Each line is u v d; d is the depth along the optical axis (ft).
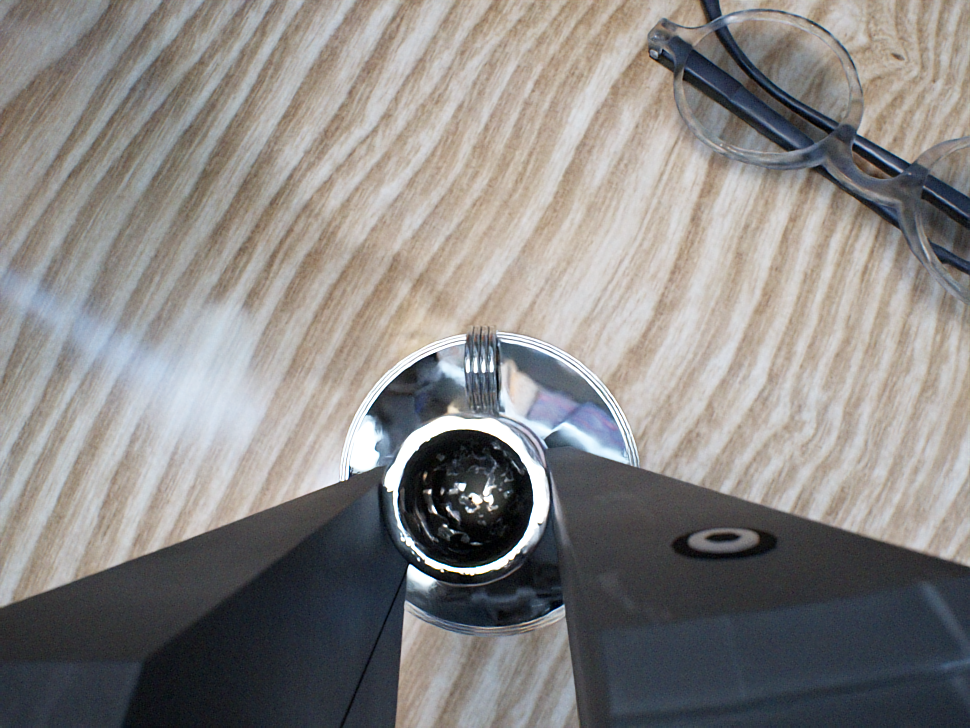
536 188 0.551
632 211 0.542
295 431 0.532
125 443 0.540
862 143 0.496
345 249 0.554
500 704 0.487
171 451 0.536
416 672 0.495
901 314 0.512
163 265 0.564
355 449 0.513
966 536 0.481
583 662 0.189
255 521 0.266
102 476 0.537
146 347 0.553
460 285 0.542
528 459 0.337
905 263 0.519
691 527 0.182
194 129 0.583
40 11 0.622
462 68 0.573
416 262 0.547
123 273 0.565
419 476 0.398
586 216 0.544
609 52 0.566
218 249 0.562
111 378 0.551
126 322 0.558
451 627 0.491
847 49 0.552
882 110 0.541
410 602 0.492
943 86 0.541
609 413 0.504
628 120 0.555
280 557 0.200
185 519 0.526
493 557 0.344
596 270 0.536
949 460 0.491
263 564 0.193
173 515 0.528
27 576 0.528
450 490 0.418
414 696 0.492
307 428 0.531
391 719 0.303
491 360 0.449
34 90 0.606
